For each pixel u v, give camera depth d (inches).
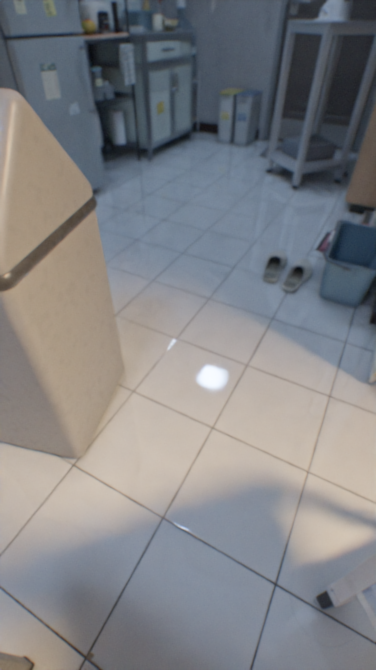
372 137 76.00
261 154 122.50
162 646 27.57
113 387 44.62
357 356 50.99
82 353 34.33
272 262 68.93
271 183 102.18
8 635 28.00
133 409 43.94
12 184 21.27
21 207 22.35
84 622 28.62
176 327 55.39
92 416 39.39
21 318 24.44
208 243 75.50
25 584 30.49
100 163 92.11
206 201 92.18
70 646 27.54
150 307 59.08
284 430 41.89
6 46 64.29
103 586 30.42
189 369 48.91
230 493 36.37
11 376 29.38
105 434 41.32
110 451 39.74
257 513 34.93
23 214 22.65
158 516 34.66
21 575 30.97
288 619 28.85
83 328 33.67
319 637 28.04
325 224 82.66
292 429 41.99
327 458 39.29
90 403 38.25
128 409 43.94
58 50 70.99
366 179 81.41
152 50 99.67
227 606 29.46
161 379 47.55
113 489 36.59
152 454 39.50
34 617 28.84
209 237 77.51
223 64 127.66
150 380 47.41
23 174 22.04
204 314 57.81
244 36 119.64
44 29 67.01
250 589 30.33
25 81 67.10
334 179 104.99
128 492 36.37
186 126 129.43
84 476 37.58
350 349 52.04
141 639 27.87
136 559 31.93
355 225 64.87
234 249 73.68
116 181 102.50
